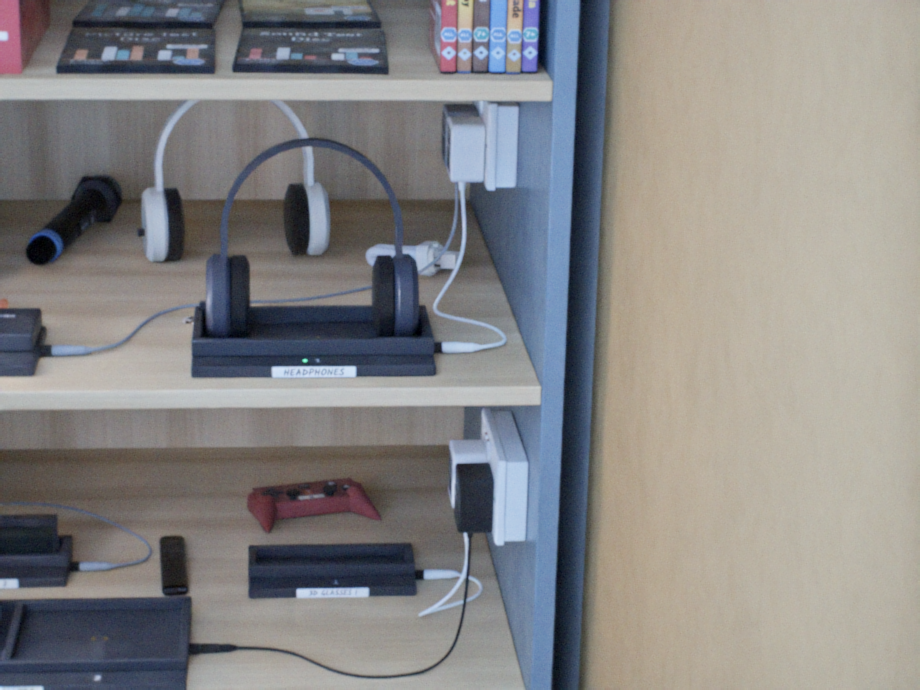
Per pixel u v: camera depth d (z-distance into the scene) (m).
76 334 1.972
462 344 1.939
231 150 2.460
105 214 2.343
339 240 2.313
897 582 1.002
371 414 2.583
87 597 2.155
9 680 1.950
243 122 2.451
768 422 1.259
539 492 1.888
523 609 2.004
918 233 0.966
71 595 2.159
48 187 2.454
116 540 2.296
